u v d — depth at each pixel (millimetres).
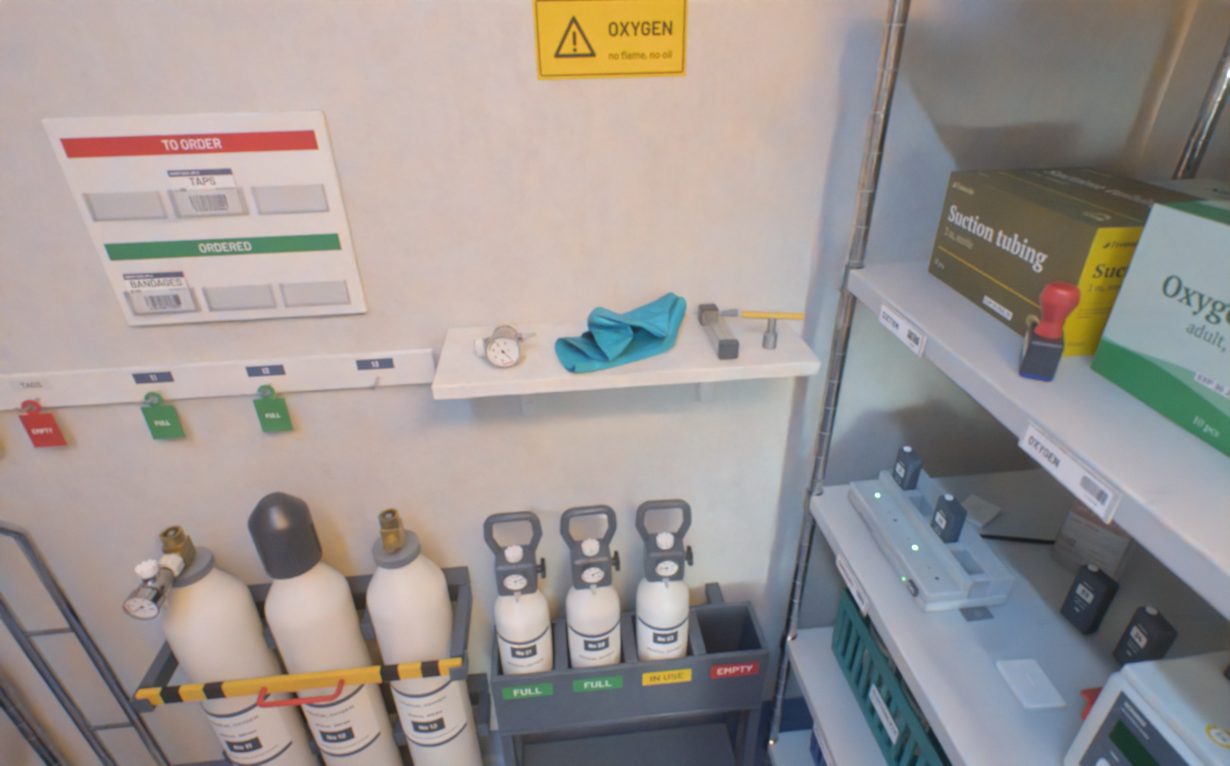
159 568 1028
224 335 1042
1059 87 986
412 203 971
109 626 1319
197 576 1085
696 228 1036
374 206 968
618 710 1302
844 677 1257
